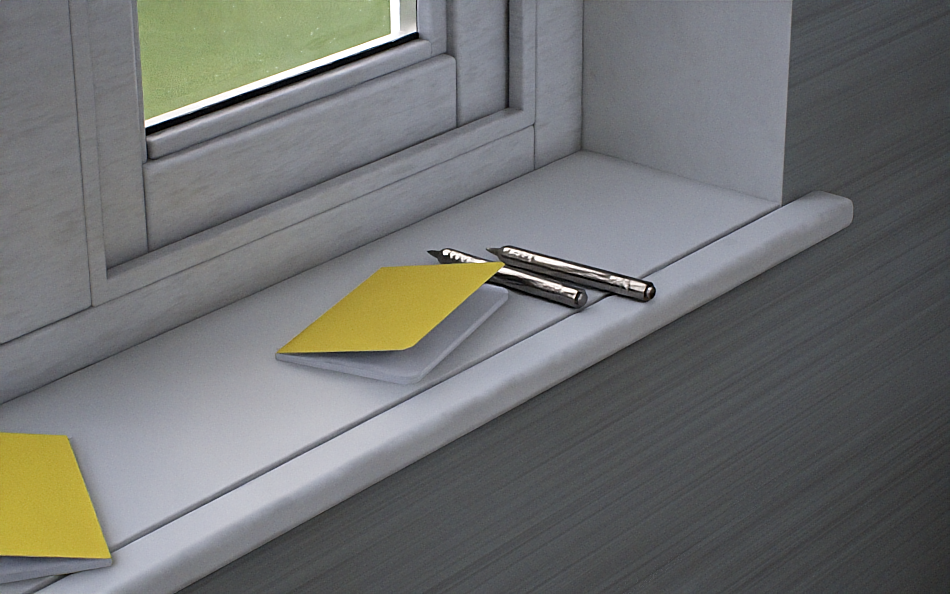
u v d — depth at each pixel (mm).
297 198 1518
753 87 1619
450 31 1623
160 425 1331
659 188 1658
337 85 1552
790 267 1665
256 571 1302
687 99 1658
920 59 1732
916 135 1757
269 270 1505
